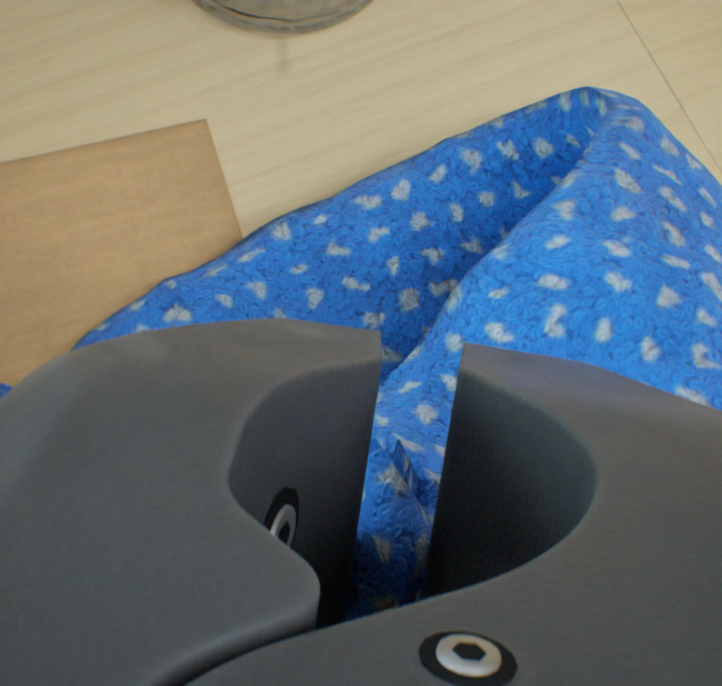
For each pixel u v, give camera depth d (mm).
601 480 92
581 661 69
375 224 239
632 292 191
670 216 202
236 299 236
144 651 64
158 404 94
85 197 251
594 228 197
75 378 97
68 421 88
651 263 194
